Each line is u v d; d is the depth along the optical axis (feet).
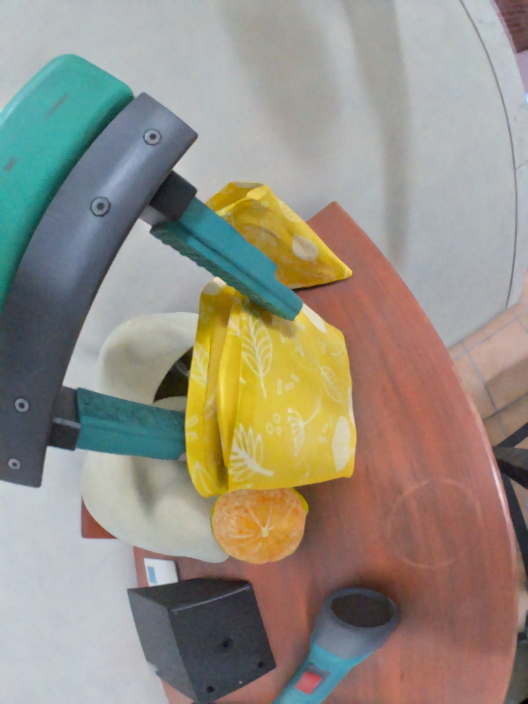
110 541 1.043
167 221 0.220
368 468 0.526
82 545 0.906
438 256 1.354
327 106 0.669
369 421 0.573
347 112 0.686
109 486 0.583
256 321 0.388
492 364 2.056
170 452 0.306
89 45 0.309
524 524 0.944
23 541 0.662
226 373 0.343
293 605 0.458
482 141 0.682
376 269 0.705
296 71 0.550
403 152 0.817
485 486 0.319
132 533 0.537
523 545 0.837
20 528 0.696
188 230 0.231
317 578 0.467
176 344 1.019
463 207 1.041
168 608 0.373
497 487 0.299
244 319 0.369
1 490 0.730
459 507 0.340
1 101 0.307
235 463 0.286
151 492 0.674
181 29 0.365
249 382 0.343
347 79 0.567
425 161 0.841
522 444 1.509
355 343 0.680
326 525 0.530
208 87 0.578
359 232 0.798
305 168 0.891
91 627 0.567
